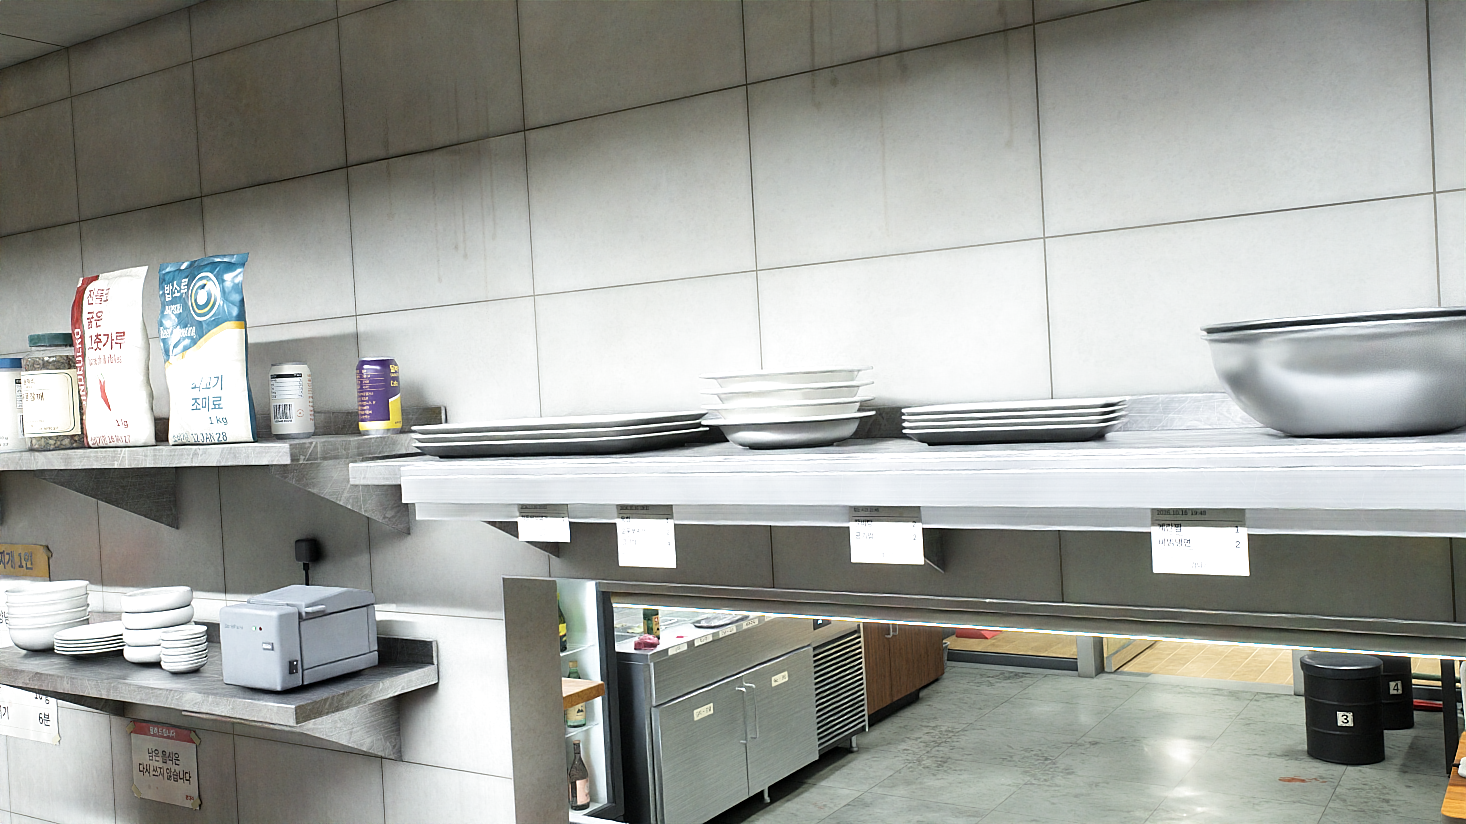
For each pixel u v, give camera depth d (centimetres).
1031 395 151.1
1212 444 113.9
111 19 240.9
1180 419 140.9
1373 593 132.1
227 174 231.7
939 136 156.1
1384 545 131.4
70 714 267.1
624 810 492.8
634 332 182.8
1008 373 152.5
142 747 253.1
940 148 156.0
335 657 198.8
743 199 171.8
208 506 238.9
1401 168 129.1
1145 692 717.9
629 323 183.3
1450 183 126.9
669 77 177.6
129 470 236.2
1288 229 135.0
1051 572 150.6
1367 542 132.2
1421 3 127.7
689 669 507.2
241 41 227.9
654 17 178.6
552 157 189.8
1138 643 811.0
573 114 187.3
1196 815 519.9
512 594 200.4
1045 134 148.8
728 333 174.1
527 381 194.4
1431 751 588.1
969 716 686.6
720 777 518.4
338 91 214.7
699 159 175.5
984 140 152.9
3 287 274.4
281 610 191.2
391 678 199.0
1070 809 534.1
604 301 185.6
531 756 202.7
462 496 157.1
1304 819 509.7
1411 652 134.4
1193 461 109.4
